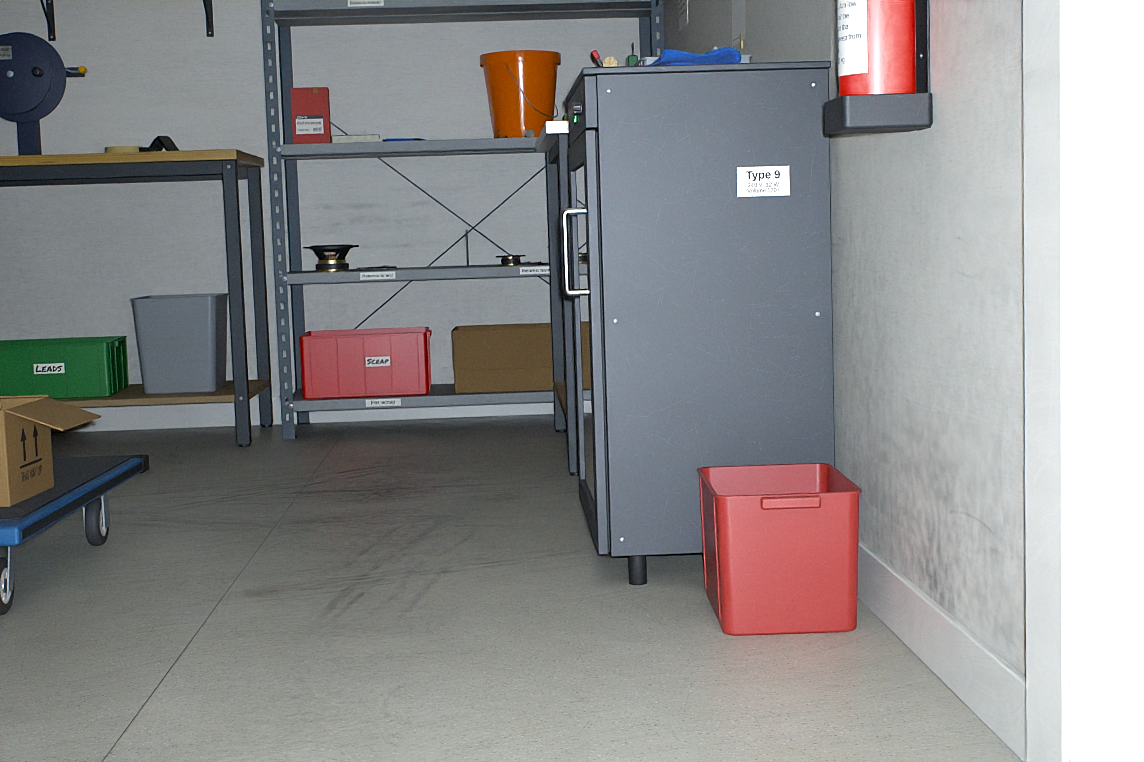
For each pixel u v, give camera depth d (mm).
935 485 2236
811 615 2469
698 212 2757
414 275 5059
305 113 5295
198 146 5410
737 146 2749
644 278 2763
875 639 2429
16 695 2277
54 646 2549
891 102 2154
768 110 2746
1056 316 1552
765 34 3450
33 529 2720
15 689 2308
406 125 5438
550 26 5430
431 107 5436
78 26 5354
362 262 5474
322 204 5449
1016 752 1884
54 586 2999
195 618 2707
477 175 5466
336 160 5437
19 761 1984
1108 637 1562
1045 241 1575
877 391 2556
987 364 1979
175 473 4415
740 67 2733
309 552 3244
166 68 5381
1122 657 1565
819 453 2807
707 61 2819
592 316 2767
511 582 2906
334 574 3024
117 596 2896
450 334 5513
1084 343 1533
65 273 5429
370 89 5421
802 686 2196
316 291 5476
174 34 5371
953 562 2161
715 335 2778
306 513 3705
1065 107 1521
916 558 2353
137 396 4977
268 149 4996
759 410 2795
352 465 4459
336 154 5122
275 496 3964
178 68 5383
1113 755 1574
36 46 4934
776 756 1911
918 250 2279
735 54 2798
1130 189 1536
